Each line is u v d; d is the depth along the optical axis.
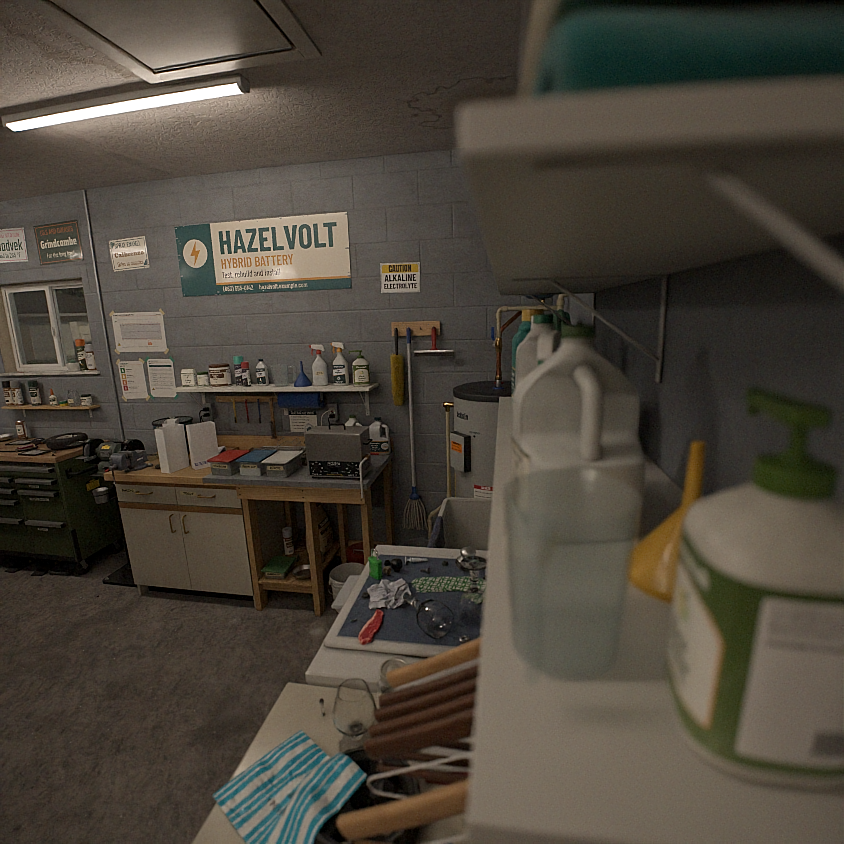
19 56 1.522
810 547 0.239
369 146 2.592
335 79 1.832
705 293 0.647
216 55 1.596
